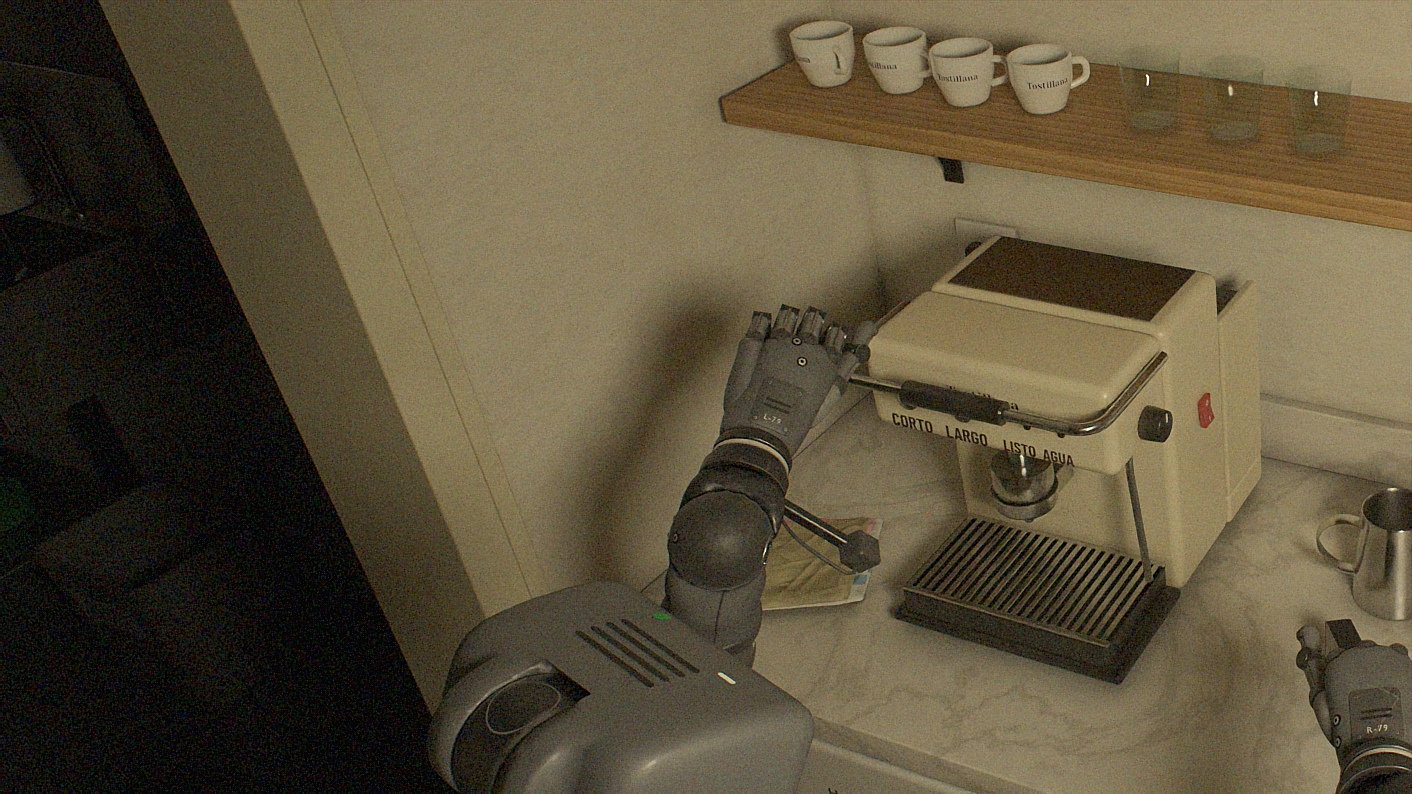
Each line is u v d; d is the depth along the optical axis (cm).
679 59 144.8
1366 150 131.7
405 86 117.7
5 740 262.8
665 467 153.9
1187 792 127.7
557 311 136.6
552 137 132.2
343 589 290.3
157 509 276.5
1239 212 156.3
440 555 132.4
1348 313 157.2
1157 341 130.7
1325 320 159.0
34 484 296.6
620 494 148.6
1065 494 147.3
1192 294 137.0
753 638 111.5
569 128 133.8
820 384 114.2
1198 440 144.0
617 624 72.5
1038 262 142.9
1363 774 87.6
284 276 119.0
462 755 65.5
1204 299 138.5
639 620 73.4
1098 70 151.5
